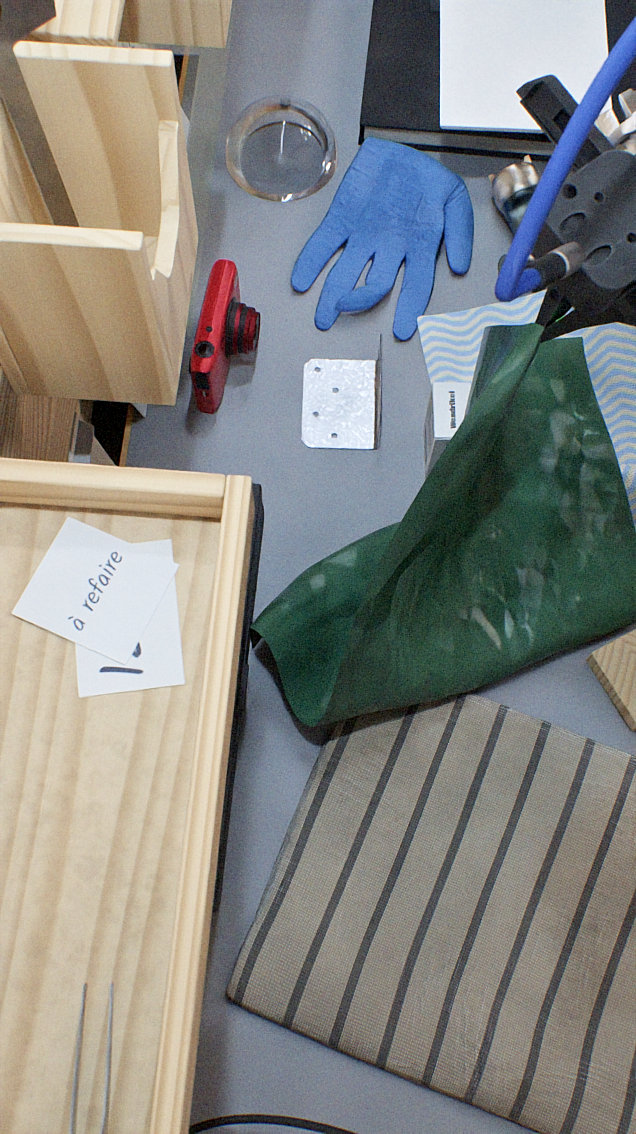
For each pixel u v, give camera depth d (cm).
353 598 67.4
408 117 82.6
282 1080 60.9
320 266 79.9
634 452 74.9
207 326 72.0
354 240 80.2
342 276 79.7
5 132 45.4
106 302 44.3
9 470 43.2
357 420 75.6
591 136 50.2
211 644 40.7
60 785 41.0
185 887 37.6
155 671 42.5
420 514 59.7
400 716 67.4
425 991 61.8
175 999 36.3
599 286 41.9
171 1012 36.1
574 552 69.1
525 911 63.6
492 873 64.4
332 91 86.3
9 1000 38.3
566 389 72.5
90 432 58.4
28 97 45.2
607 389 76.3
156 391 50.6
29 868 39.9
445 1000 61.6
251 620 69.2
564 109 50.3
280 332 78.3
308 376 76.8
